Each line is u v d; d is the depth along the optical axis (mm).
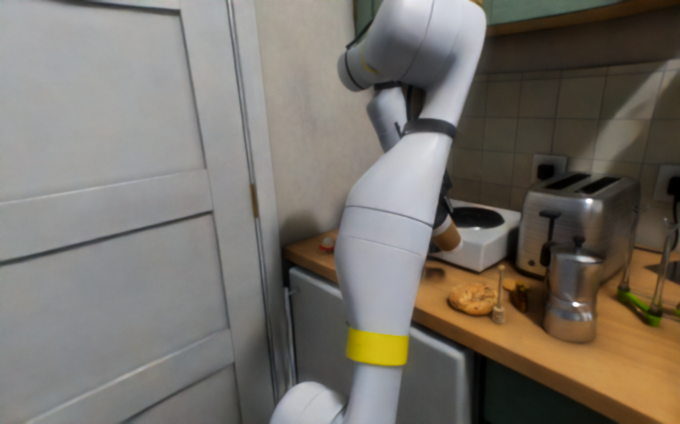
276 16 1034
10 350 837
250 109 1022
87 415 938
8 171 776
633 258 1014
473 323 781
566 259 685
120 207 889
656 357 686
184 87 939
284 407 405
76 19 796
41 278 840
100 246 893
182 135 956
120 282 934
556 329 727
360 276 387
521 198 1272
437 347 816
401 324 393
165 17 889
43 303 851
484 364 824
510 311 815
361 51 607
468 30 417
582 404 679
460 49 419
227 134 1010
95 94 834
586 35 1068
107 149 865
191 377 1082
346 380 1080
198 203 997
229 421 1208
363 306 381
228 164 1027
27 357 856
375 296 381
